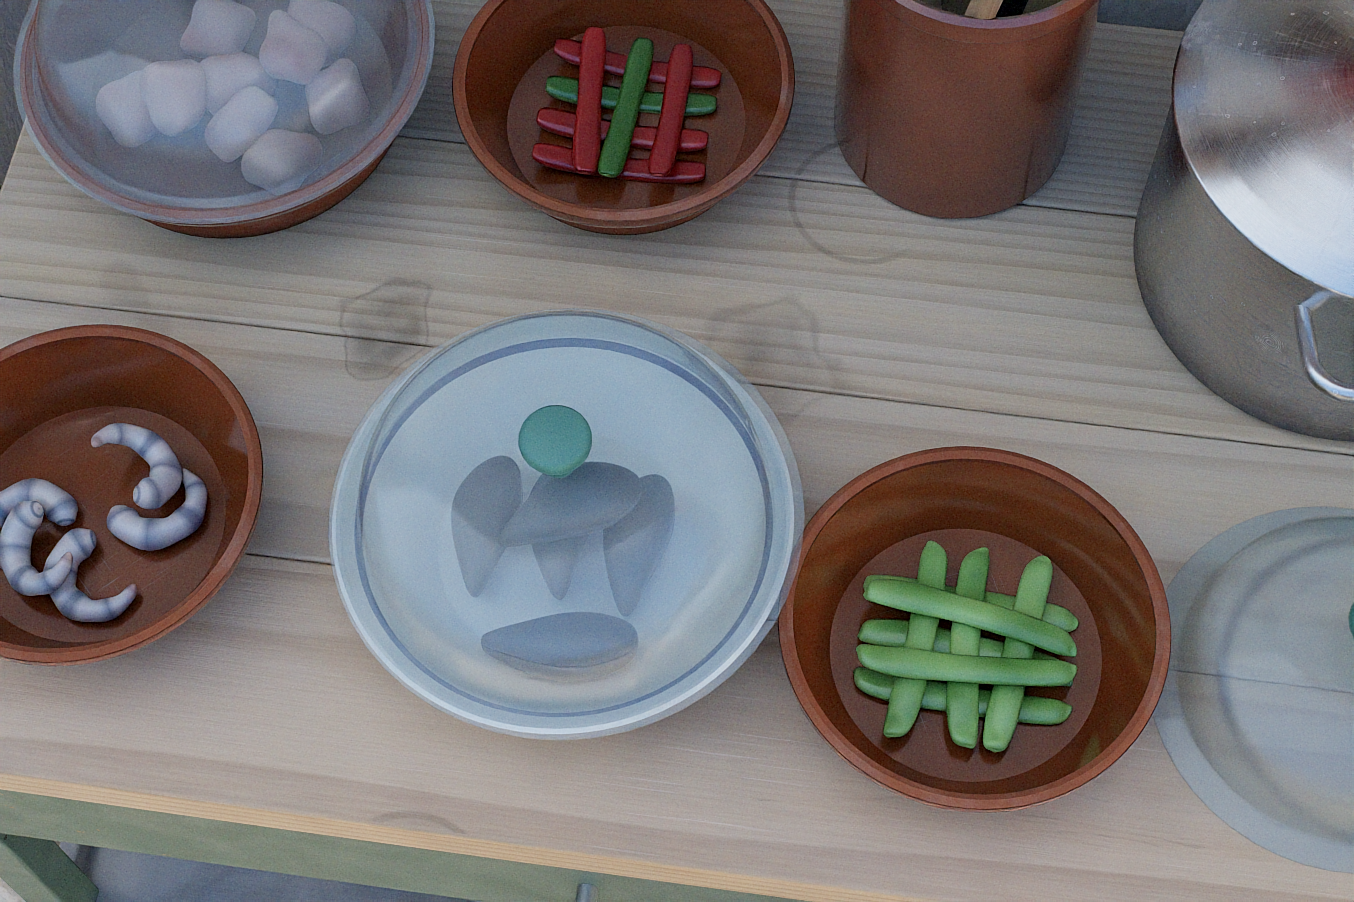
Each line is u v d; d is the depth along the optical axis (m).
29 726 0.939
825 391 1.010
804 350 1.019
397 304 1.034
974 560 0.948
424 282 1.039
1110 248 1.042
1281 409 0.977
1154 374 1.010
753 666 0.946
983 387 1.008
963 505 0.959
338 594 0.965
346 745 0.933
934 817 0.914
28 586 0.942
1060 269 1.037
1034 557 0.959
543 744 0.931
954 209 1.040
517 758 0.929
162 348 0.975
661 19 1.093
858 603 0.951
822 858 0.906
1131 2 1.164
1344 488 0.981
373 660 0.950
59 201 1.064
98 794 0.936
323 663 0.950
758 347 1.020
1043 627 0.929
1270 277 0.905
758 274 1.038
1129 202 1.054
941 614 0.931
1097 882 0.900
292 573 0.970
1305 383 0.952
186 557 0.966
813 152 1.070
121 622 0.952
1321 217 0.885
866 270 1.038
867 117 1.012
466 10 1.114
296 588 0.967
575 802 0.919
